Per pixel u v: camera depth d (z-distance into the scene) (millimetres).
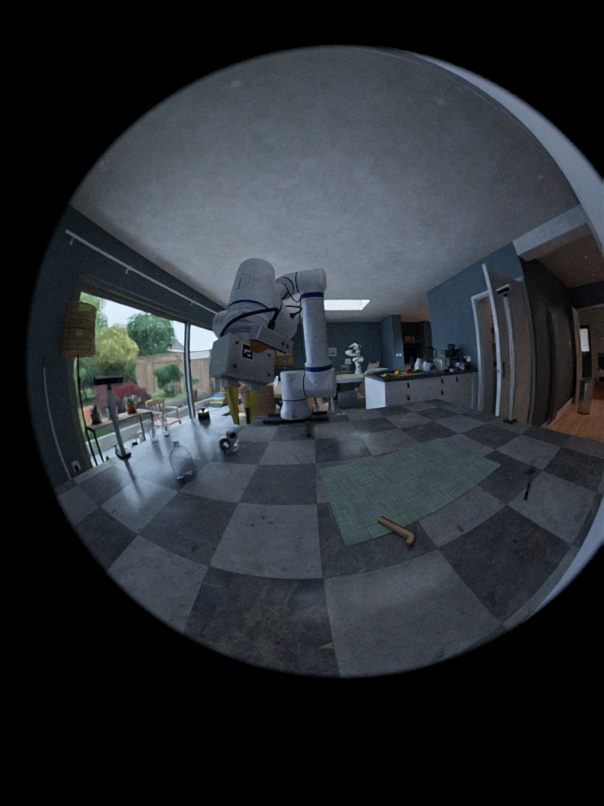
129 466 285
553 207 493
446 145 494
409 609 75
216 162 534
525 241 1130
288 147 599
